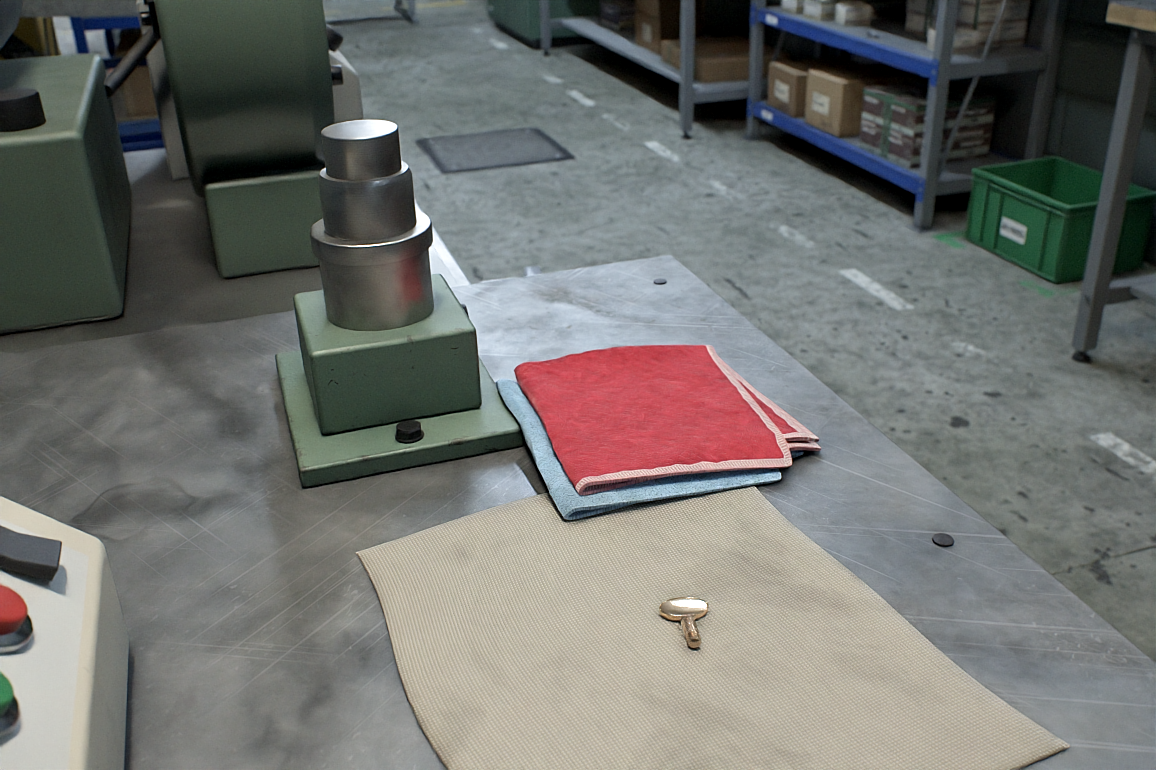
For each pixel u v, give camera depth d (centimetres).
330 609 49.0
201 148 95.0
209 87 90.9
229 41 89.4
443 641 46.7
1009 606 48.0
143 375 70.3
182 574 51.6
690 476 56.5
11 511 41.2
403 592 49.7
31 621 36.3
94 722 35.7
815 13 392.0
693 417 60.3
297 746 41.8
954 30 316.3
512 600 49.1
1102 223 245.0
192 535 54.4
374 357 59.3
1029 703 42.8
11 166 85.8
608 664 45.3
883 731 41.6
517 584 50.1
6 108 85.6
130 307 95.9
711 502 55.6
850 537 52.9
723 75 453.0
